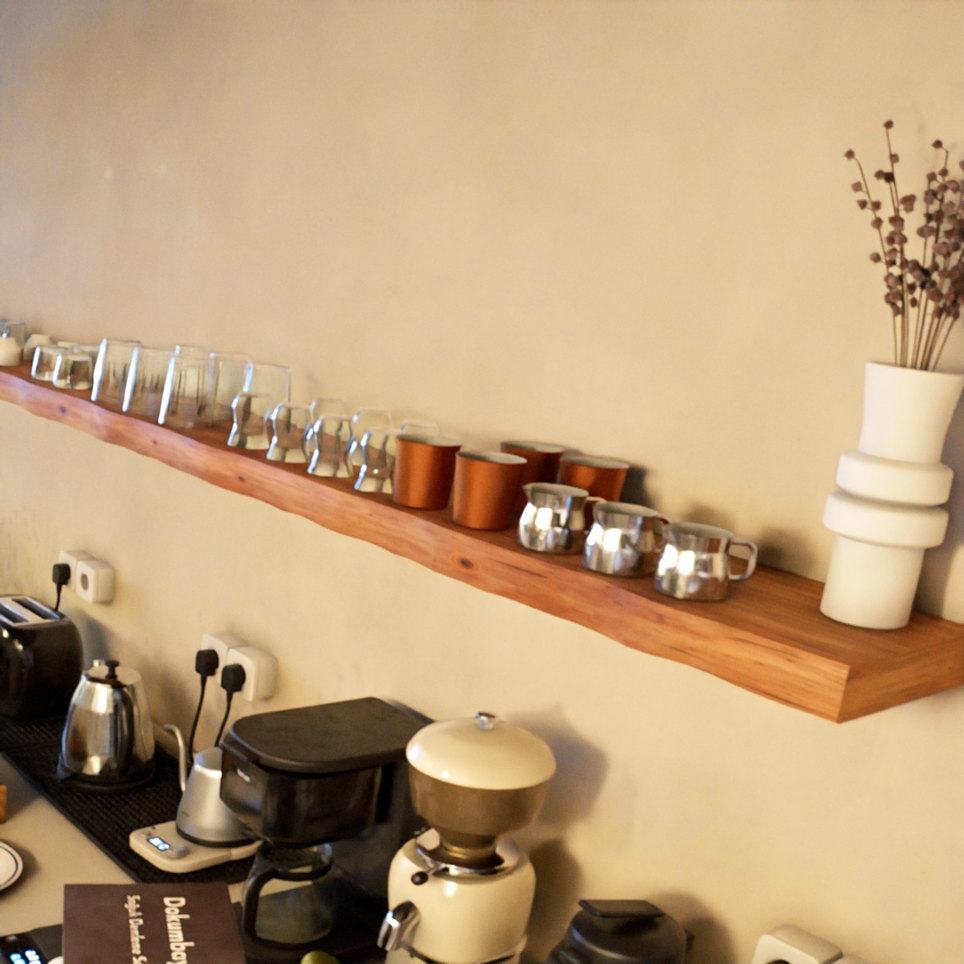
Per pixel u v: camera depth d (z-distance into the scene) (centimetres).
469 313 165.0
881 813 123.7
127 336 234.6
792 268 128.8
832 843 128.0
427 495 141.6
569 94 150.2
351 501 146.3
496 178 160.1
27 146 267.8
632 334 145.1
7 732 224.7
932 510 109.4
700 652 110.0
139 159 229.4
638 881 147.9
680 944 126.4
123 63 233.7
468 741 137.2
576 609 121.7
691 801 141.6
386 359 178.0
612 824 150.6
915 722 120.7
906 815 121.6
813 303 127.2
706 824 140.1
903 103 118.1
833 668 100.4
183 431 177.7
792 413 129.8
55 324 258.3
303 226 191.4
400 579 177.9
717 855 139.1
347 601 187.3
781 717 132.3
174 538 224.5
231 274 206.9
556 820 157.6
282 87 194.4
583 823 154.1
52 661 227.6
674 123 138.9
